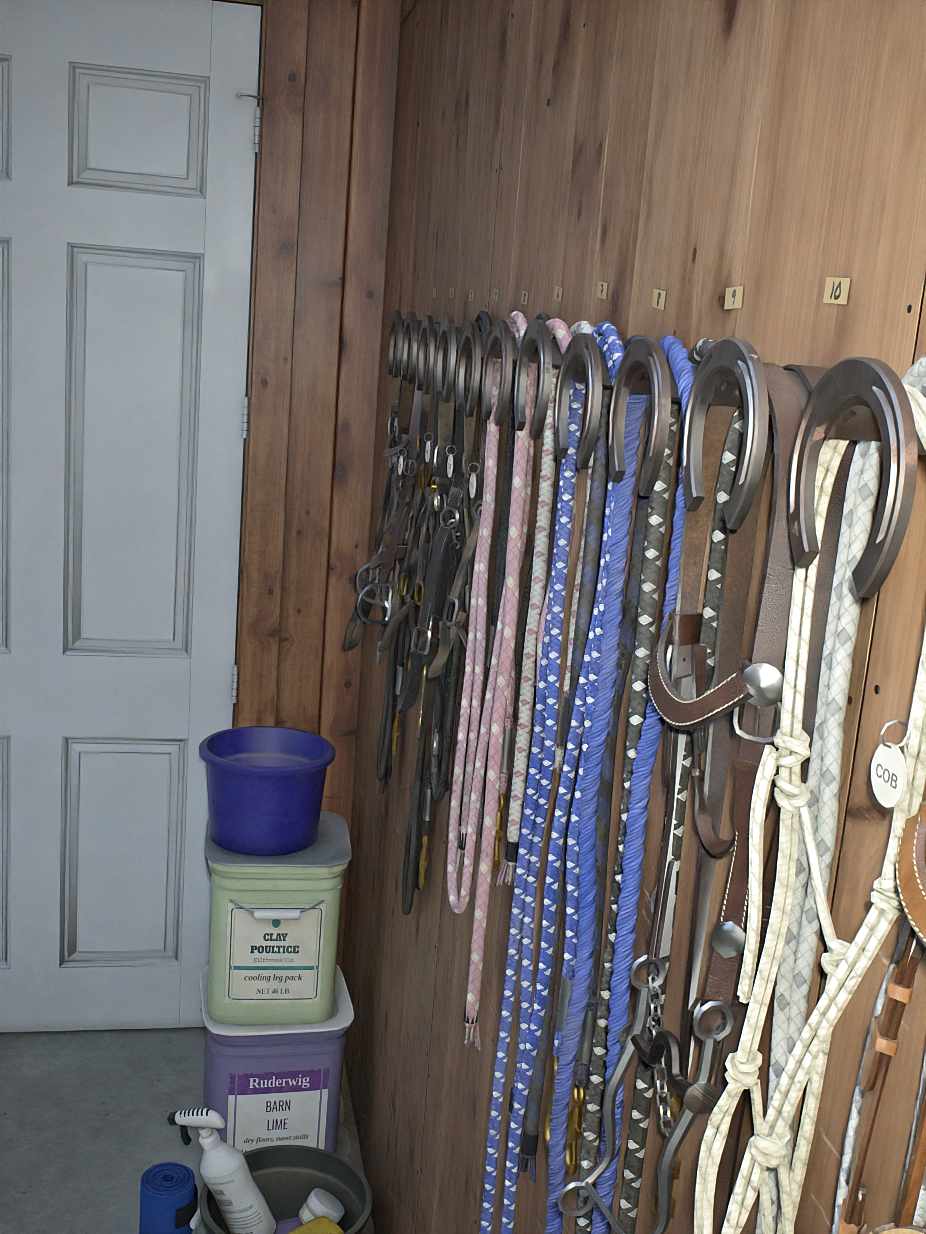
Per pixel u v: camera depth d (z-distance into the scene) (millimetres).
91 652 3162
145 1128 3018
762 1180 819
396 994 2541
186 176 2950
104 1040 3356
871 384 661
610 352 1153
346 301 3072
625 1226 1128
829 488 762
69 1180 2823
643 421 1222
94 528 3091
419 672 1960
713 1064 890
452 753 2074
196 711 3234
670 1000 1104
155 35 2872
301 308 3057
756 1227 852
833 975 750
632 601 1172
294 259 3012
